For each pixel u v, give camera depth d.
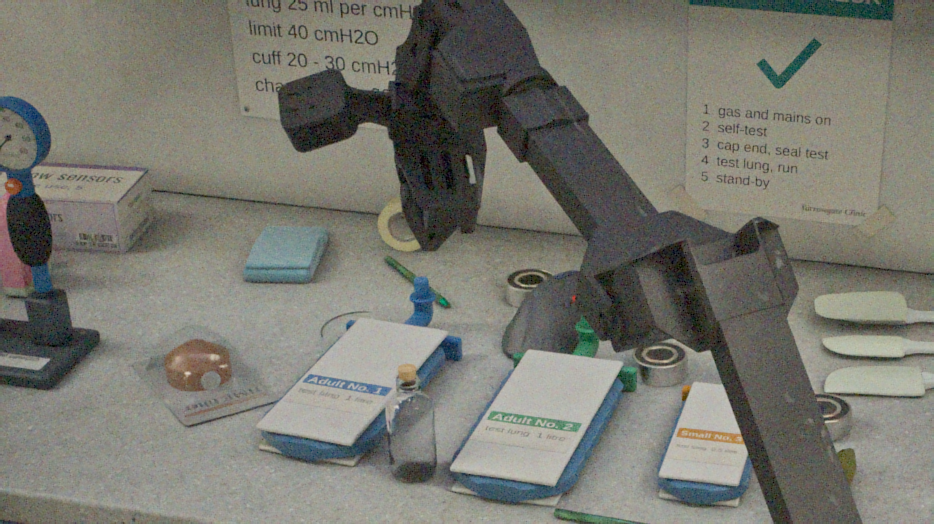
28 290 1.809
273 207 1.998
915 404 1.636
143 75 1.961
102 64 1.966
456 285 1.836
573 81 1.842
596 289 1.017
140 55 1.948
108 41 1.948
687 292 0.980
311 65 1.901
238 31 1.900
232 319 1.774
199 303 1.803
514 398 1.590
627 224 1.056
